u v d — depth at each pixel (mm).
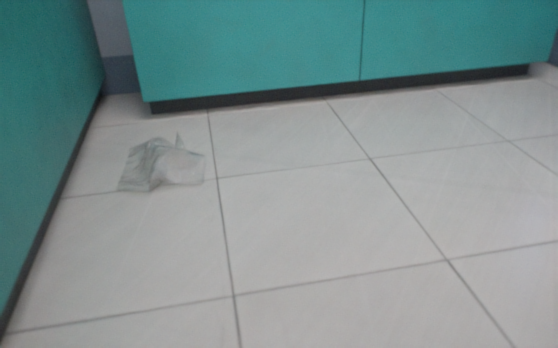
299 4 1300
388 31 1396
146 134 1335
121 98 1597
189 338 697
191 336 701
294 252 861
